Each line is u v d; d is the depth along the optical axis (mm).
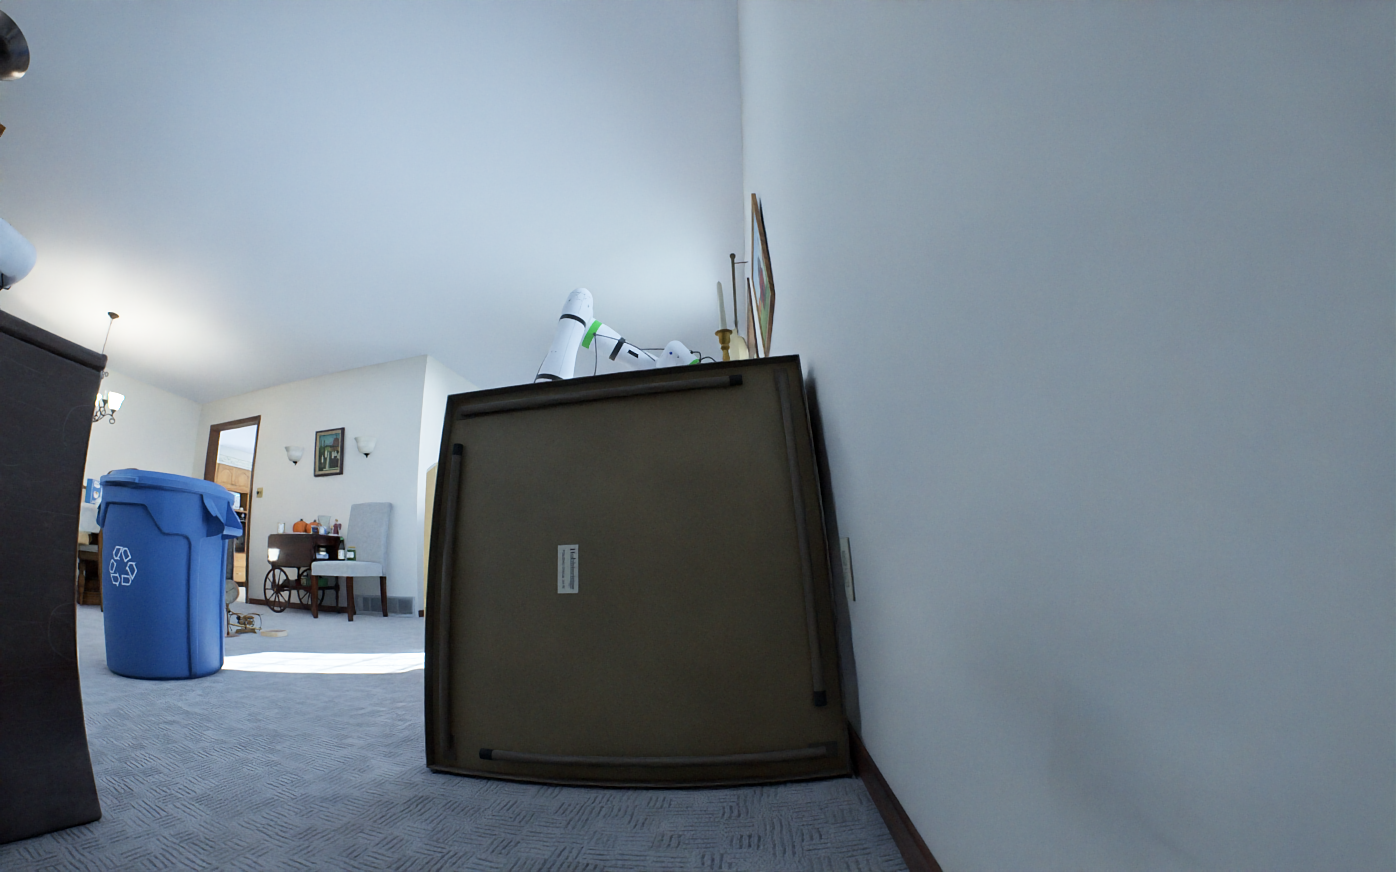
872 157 488
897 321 498
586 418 1093
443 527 1025
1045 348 246
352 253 2675
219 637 1288
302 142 1747
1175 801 129
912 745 511
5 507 264
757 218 1730
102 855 218
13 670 225
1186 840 115
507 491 1044
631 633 914
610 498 1019
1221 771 109
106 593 929
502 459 1074
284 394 4358
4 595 241
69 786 248
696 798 738
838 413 851
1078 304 210
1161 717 150
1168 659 152
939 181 344
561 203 2617
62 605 337
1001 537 316
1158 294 154
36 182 1037
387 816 596
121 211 1585
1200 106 106
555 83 1818
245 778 588
